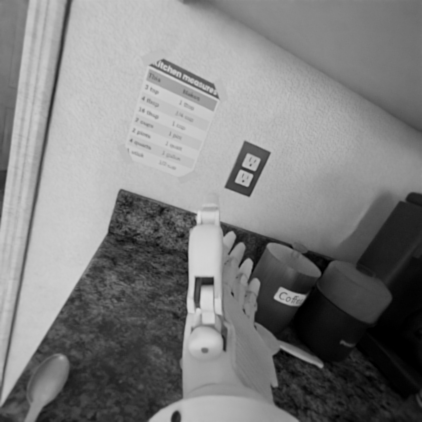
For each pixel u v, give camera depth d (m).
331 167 0.541
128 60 0.403
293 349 0.354
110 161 0.461
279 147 0.504
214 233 0.125
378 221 0.622
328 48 0.375
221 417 0.080
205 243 0.122
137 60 0.405
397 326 0.505
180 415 0.085
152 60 0.408
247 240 0.557
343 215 0.597
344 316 0.359
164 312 0.347
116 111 0.430
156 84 0.423
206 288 0.118
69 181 0.462
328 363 0.385
